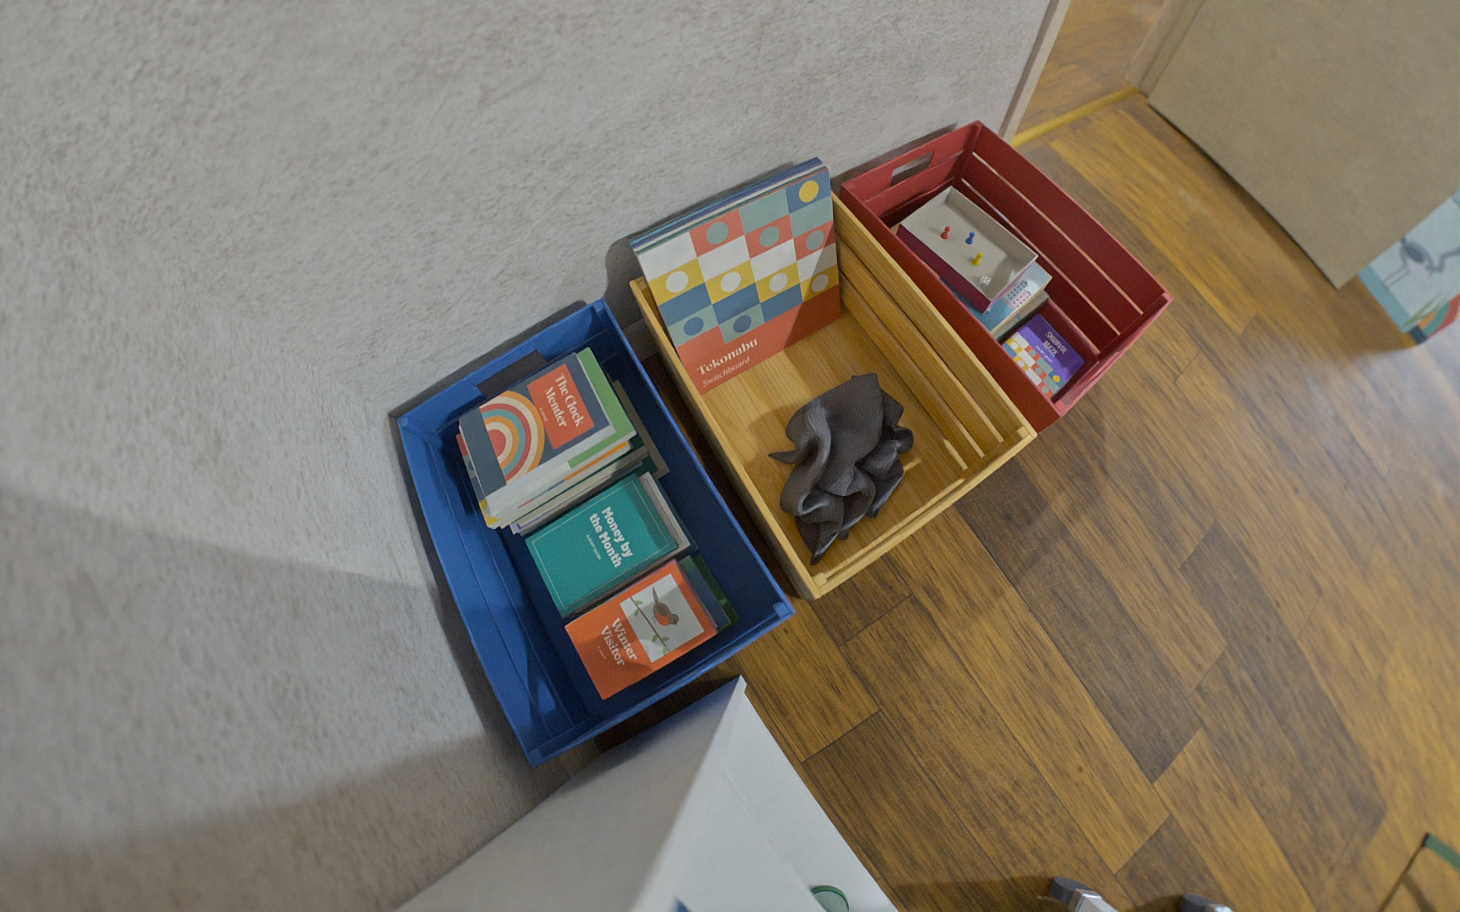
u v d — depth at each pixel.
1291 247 1.161
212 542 0.264
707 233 0.707
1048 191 0.861
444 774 0.365
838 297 0.937
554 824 0.313
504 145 0.491
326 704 0.291
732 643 0.697
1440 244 0.845
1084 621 0.750
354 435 0.557
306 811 0.209
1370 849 0.440
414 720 0.379
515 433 0.647
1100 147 1.297
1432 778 0.469
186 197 0.294
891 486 0.813
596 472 0.713
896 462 0.829
